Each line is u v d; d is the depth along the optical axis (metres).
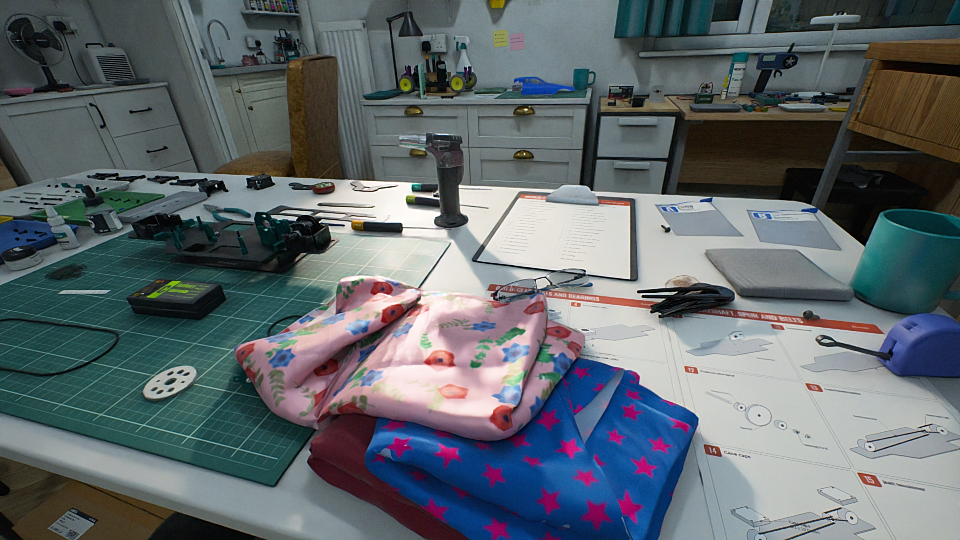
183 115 2.951
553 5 2.038
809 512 0.266
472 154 2.071
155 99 2.772
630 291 0.508
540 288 0.509
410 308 0.449
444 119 2.030
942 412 0.329
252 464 0.313
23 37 2.304
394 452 0.257
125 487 0.308
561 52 2.128
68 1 2.614
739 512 0.267
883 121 0.888
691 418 0.315
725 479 0.287
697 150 2.025
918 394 0.346
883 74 0.894
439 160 0.664
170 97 2.906
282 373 0.351
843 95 1.845
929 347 0.346
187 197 0.903
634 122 1.657
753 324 0.437
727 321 0.443
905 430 0.316
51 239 0.701
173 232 0.572
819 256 0.566
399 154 2.178
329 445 0.293
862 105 0.952
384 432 0.277
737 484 0.284
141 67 2.848
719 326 0.436
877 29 1.807
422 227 0.685
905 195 1.580
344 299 0.479
